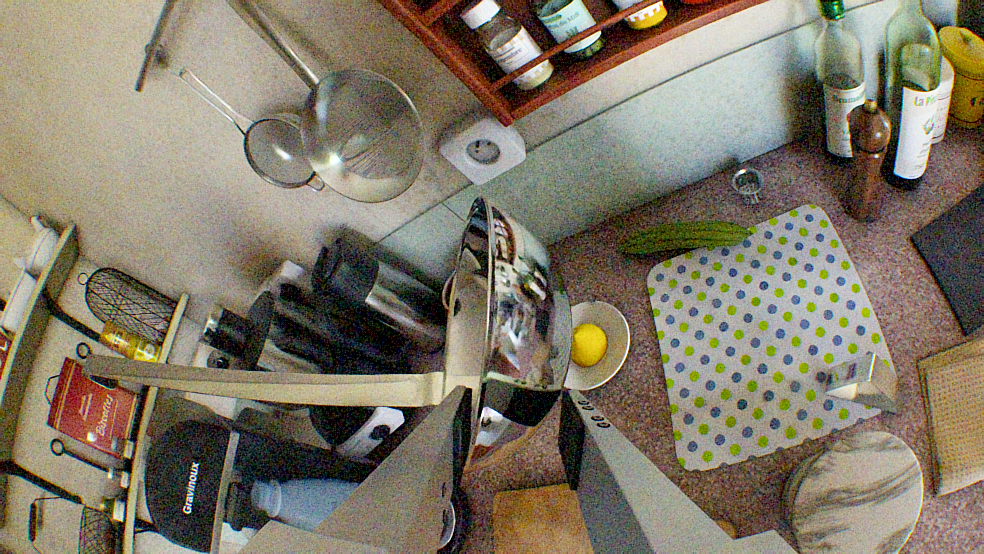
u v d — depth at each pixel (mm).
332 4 309
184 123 400
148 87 334
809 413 294
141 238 602
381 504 52
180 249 643
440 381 187
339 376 192
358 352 584
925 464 177
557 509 405
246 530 813
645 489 60
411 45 362
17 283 365
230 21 297
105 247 617
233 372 192
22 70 192
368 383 189
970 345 176
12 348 321
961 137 223
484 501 490
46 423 423
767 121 409
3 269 383
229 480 266
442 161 505
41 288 423
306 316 604
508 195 551
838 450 138
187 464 238
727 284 421
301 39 338
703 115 418
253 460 369
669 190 532
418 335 645
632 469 68
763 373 348
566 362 119
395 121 448
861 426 249
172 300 793
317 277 544
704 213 485
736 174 446
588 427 92
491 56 335
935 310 225
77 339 582
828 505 127
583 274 574
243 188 522
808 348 323
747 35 320
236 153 462
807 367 316
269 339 501
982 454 120
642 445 402
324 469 443
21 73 194
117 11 222
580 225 603
